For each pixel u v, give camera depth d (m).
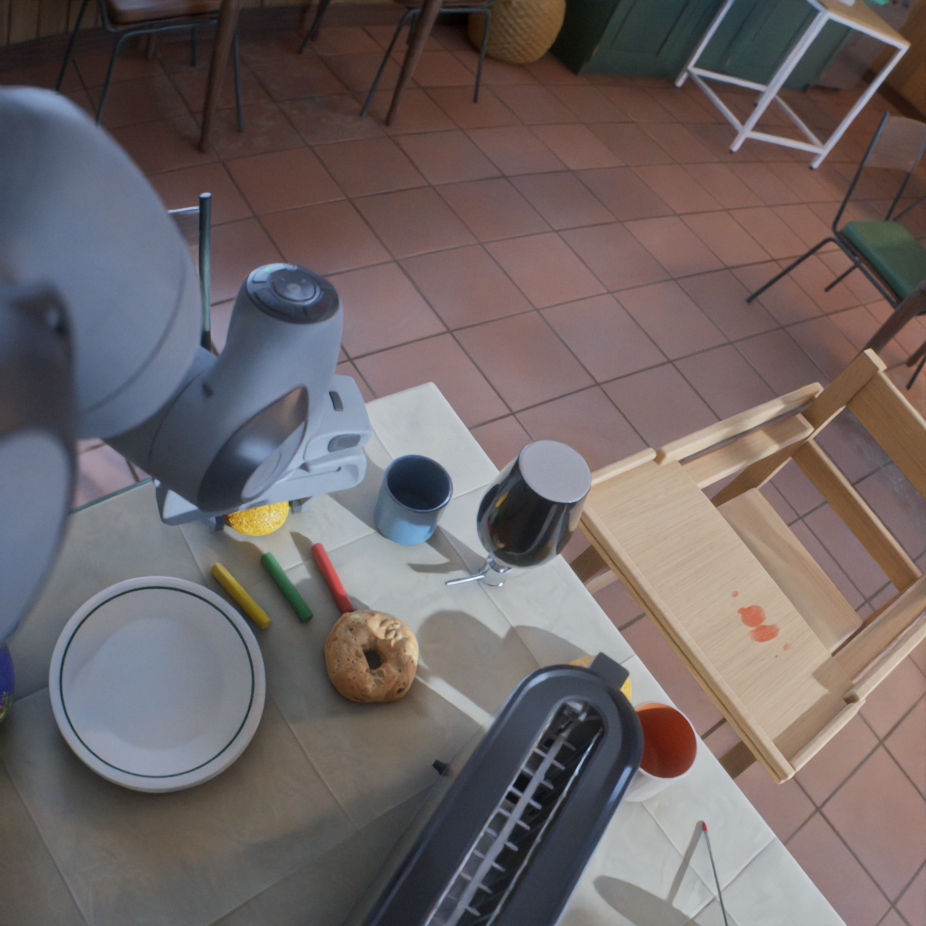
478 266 2.241
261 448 0.501
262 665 0.675
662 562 1.001
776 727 0.955
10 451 0.144
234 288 1.811
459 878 0.681
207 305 0.950
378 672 0.728
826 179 3.736
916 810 1.976
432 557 0.840
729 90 3.851
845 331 2.985
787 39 3.747
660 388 2.320
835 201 3.633
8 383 0.142
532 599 0.872
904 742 2.072
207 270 0.913
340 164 2.213
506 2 2.715
